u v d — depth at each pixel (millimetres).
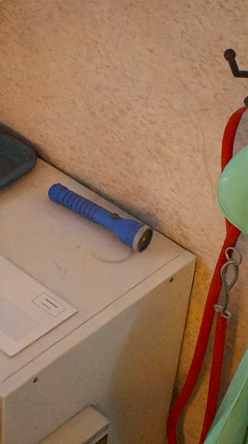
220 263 1399
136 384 1514
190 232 1458
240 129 1321
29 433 1345
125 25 1370
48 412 1356
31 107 1561
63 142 1548
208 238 1441
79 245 1459
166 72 1360
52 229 1478
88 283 1407
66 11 1428
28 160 1548
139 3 1338
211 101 1332
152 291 1412
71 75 1476
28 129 1587
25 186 1540
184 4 1292
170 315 1489
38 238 1462
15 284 1391
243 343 1485
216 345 1469
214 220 1419
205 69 1316
